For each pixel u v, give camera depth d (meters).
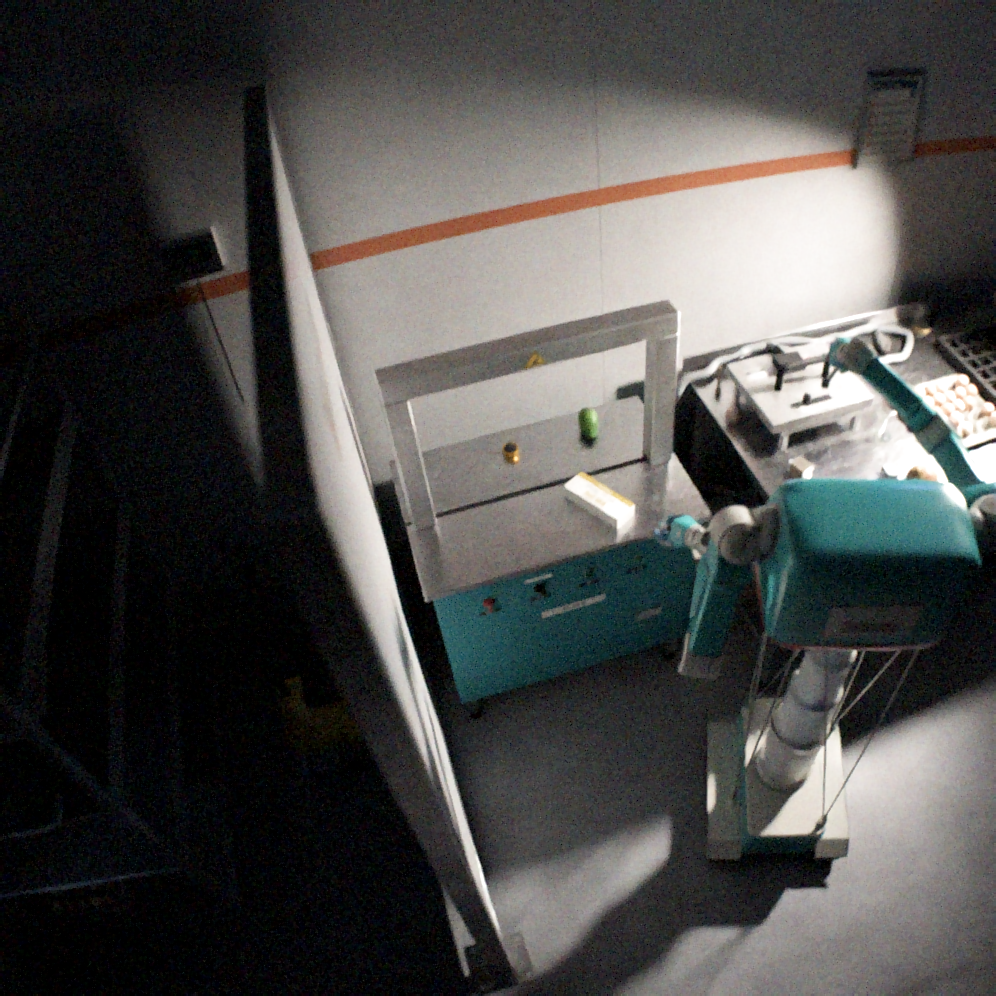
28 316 1.967
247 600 2.950
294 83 1.779
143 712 2.255
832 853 2.212
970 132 2.342
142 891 2.223
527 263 2.309
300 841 2.523
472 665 2.511
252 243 1.122
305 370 1.072
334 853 2.486
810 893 2.223
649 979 2.112
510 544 2.287
